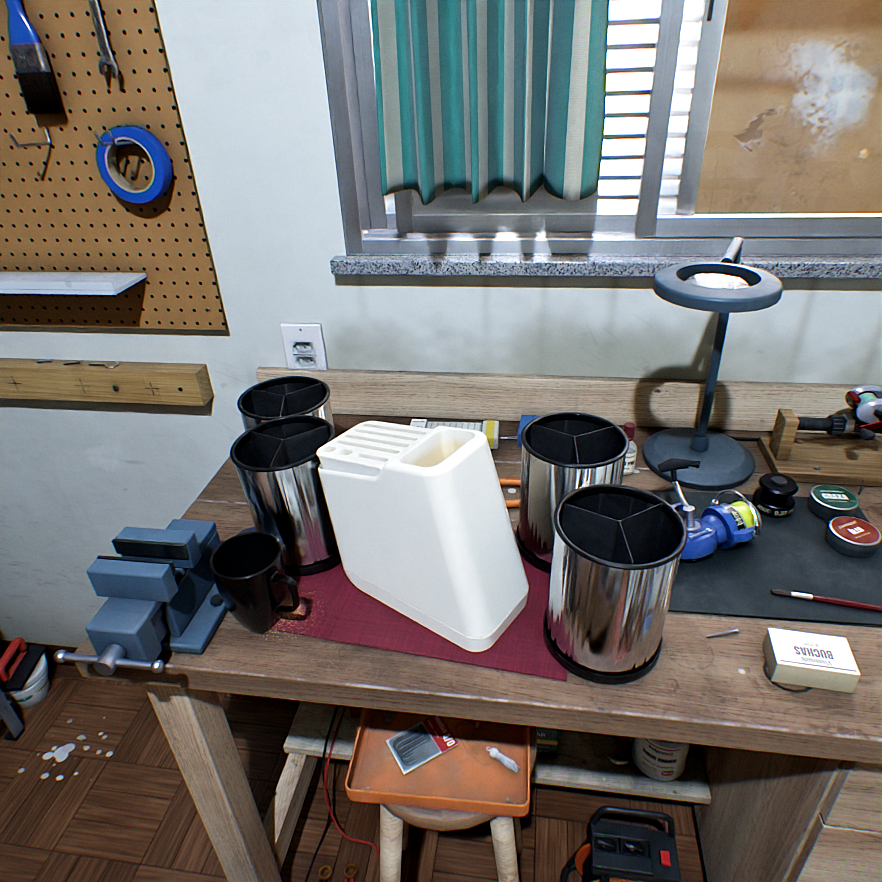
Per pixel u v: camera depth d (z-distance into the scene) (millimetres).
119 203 1088
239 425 1320
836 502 910
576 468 752
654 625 668
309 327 1168
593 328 1101
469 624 721
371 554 780
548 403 1165
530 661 727
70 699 1747
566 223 1066
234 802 1012
